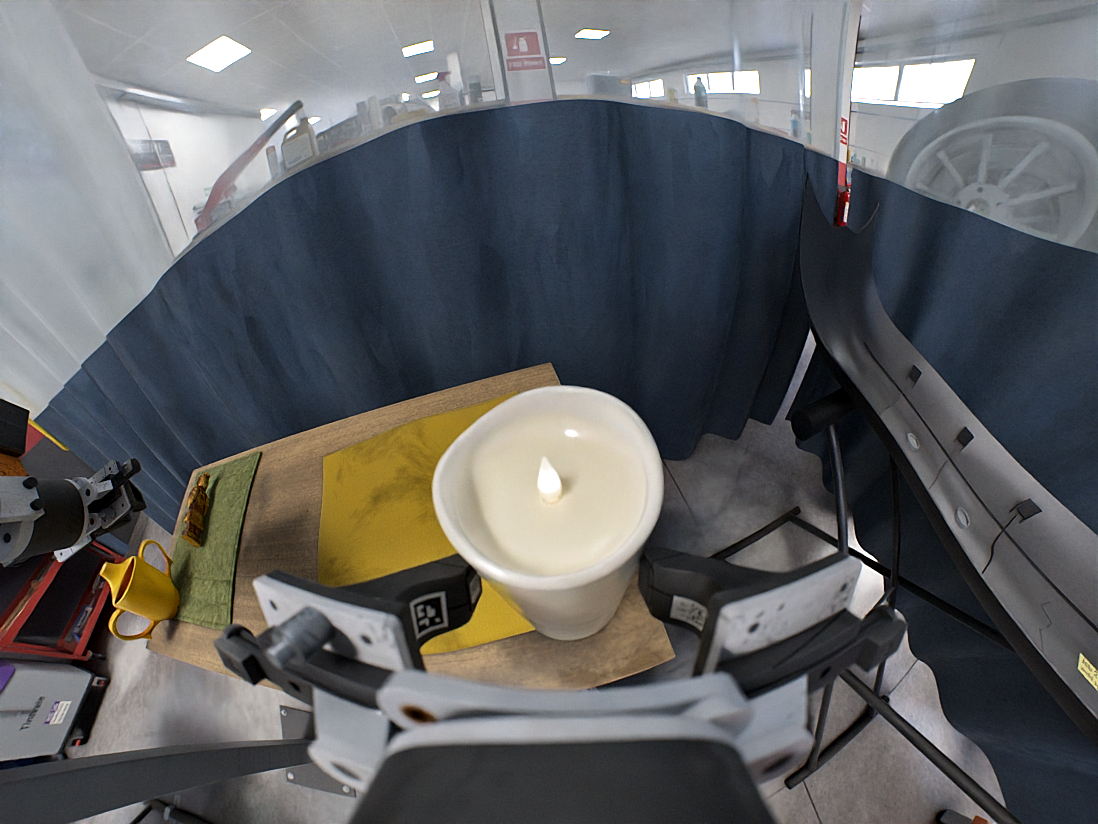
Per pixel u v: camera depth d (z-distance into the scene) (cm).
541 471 10.8
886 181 30.3
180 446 55.1
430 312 55.5
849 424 74.5
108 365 28.6
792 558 82.7
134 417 38.4
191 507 26.5
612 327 64.1
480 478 12.8
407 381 64.7
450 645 20.8
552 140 39.3
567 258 54.1
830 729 32.9
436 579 9.4
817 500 94.4
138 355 31.8
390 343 58.2
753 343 79.9
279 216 33.4
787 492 100.7
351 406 63.1
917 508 41.7
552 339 67.3
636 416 11.7
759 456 114.6
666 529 102.1
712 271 59.6
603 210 47.6
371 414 40.9
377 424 39.4
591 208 47.1
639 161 45.4
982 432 19.1
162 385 39.9
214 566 23.8
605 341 65.8
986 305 18.5
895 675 33.2
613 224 50.0
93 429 32.4
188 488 34.2
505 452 13.6
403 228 44.4
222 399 49.9
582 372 71.6
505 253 53.1
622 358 71.2
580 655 19.7
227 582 22.6
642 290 64.3
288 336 51.3
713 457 118.5
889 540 52.4
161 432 48.1
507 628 21.7
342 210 39.5
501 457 13.5
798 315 76.6
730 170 43.5
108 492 8.3
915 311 37.5
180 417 46.5
